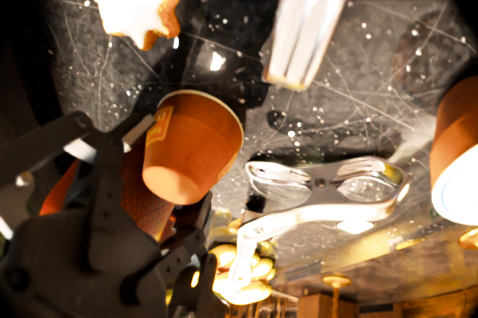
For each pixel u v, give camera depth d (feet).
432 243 4.822
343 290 8.833
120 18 0.404
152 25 0.406
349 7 0.343
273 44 0.283
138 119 0.489
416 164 0.552
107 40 0.483
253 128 0.590
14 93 0.553
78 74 0.576
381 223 0.787
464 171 0.294
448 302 6.895
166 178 0.488
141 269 0.369
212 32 0.427
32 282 0.234
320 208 0.531
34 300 0.199
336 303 7.497
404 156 0.543
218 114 0.532
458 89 0.358
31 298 0.199
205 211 0.568
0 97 0.507
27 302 0.192
